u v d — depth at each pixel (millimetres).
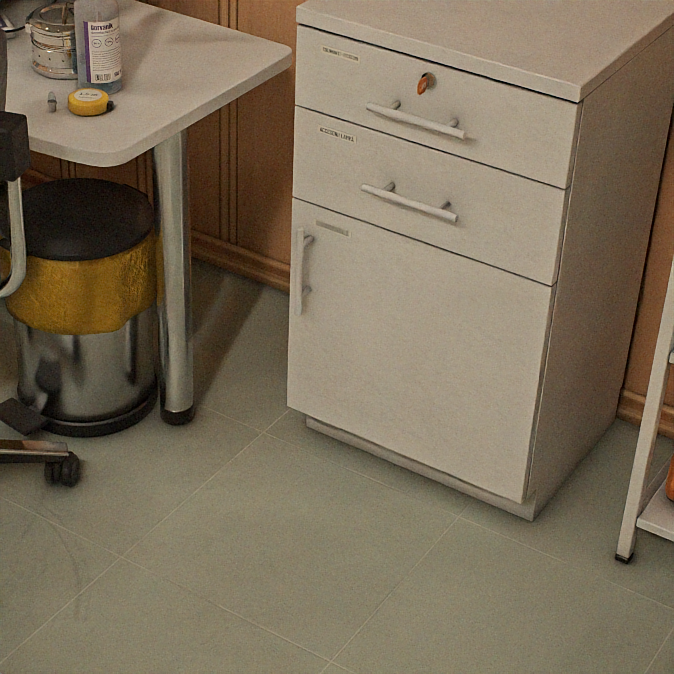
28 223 2480
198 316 2991
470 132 2139
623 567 2430
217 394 2777
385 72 2171
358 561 2416
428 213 2248
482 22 2179
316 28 2211
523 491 2408
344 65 2205
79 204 2520
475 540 2470
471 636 2288
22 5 2629
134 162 3166
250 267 3109
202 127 3014
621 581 2403
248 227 3073
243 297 3056
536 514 2519
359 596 2350
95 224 2479
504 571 2411
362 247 2349
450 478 2569
